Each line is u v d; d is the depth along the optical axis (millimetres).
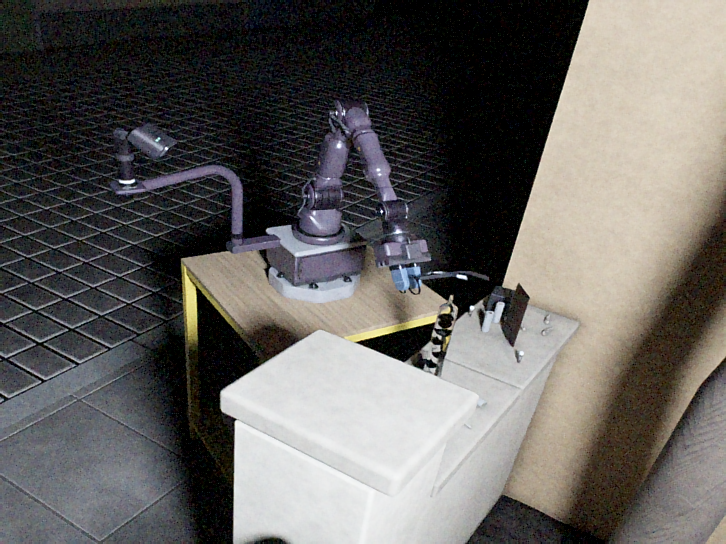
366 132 1420
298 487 994
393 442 920
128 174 1342
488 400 1433
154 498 2163
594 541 2076
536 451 2060
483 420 1373
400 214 1365
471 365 1541
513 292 1733
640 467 1883
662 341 1670
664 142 1450
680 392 1709
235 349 2919
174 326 3035
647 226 1555
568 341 1722
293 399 983
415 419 966
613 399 1825
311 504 997
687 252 1534
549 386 1918
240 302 1757
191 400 2262
